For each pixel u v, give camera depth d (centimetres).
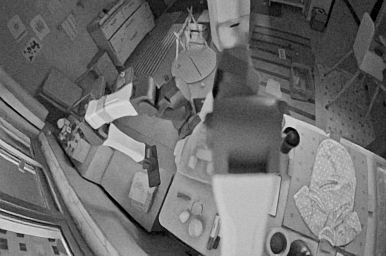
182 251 103.1
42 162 78.6
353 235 35.9
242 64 16.6
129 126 199.2
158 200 97.0
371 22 57.8
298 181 54.0
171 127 178.6
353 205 40.5
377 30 116.8
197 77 200.0
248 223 12.1
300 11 221.7
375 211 34.8
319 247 41.1
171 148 166.5
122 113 39.3
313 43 178.2
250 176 12.0
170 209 65.3
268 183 11.6
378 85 75.3
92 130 40.3
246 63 16.6
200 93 189.1
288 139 54.2
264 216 11.8
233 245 12.6
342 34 171.5
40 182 63.9
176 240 119.4
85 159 109.3
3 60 98.1
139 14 245.6
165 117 42.5
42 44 145.2
